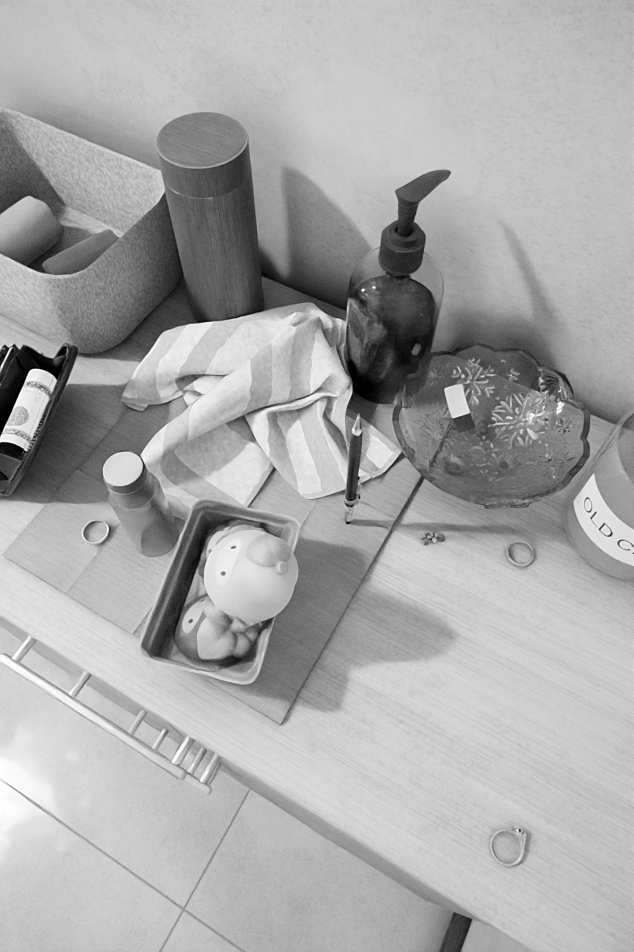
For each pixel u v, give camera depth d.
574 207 0.433
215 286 0.542
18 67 0.592
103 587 0.471
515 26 0.368
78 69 0.558
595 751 0.421
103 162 0.584
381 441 0.527
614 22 0.344
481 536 0.496
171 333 0.547
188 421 0.489
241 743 0.423
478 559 0.487
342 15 0.412
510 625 0.462
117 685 0.441
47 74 0.581
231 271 0.531
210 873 1.090
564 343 0.524
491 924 0.377
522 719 0.431
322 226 0.556
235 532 0.428
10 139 0.619
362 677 0.444
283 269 0.623
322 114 0.473
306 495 0.506
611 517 0.431
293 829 1.122
